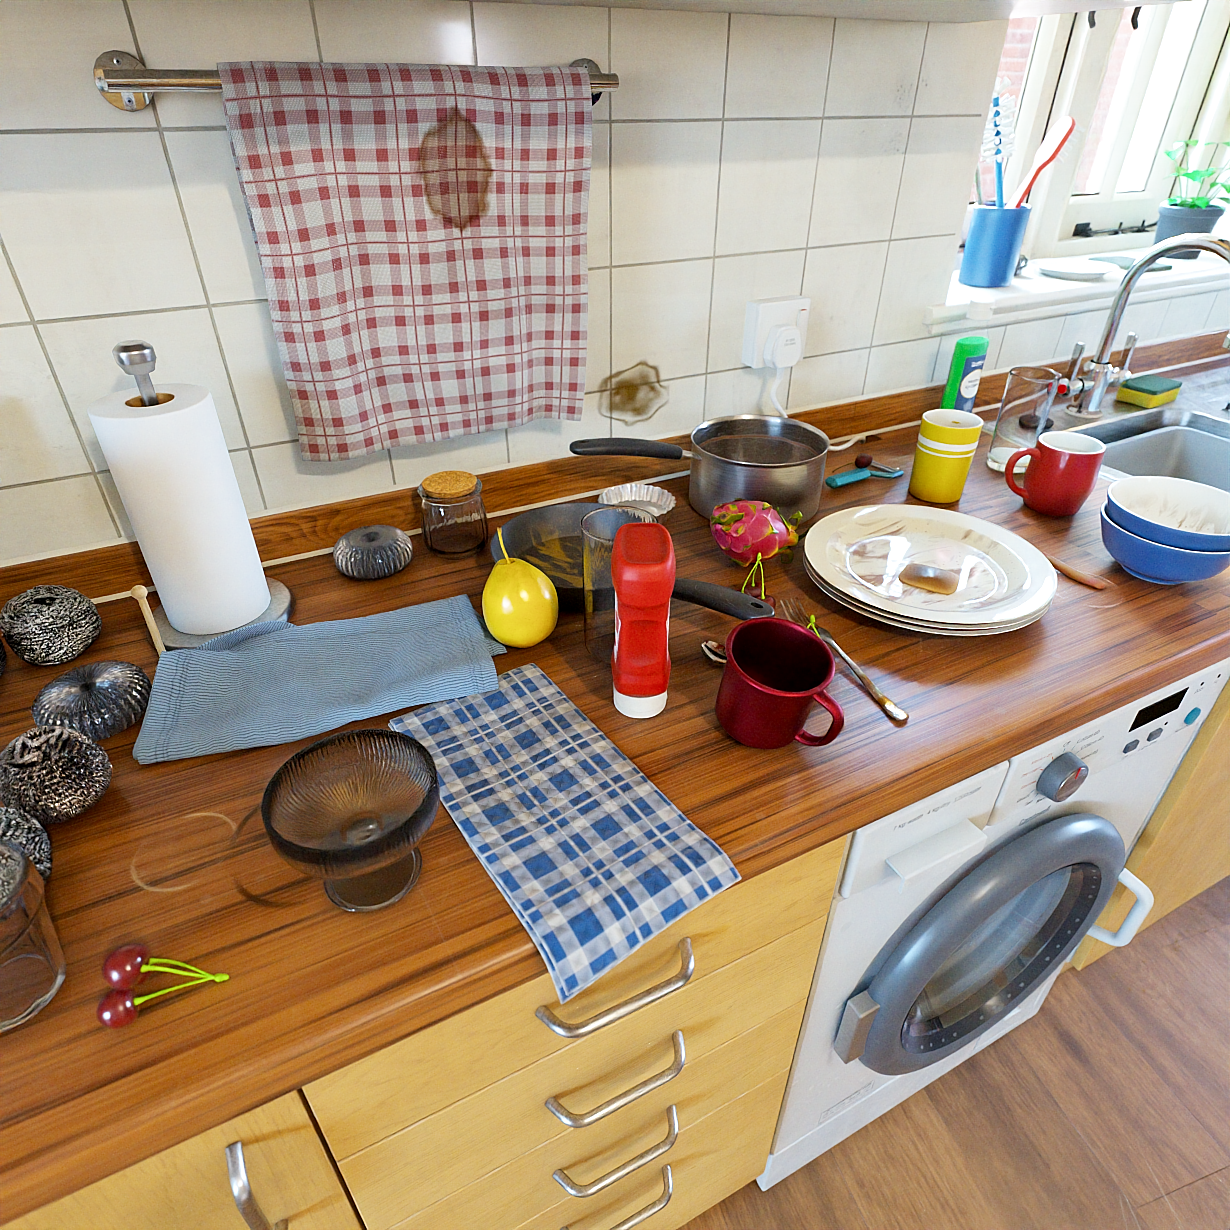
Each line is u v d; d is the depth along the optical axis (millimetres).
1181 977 1444
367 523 952
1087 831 908
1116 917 1230
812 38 916
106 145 679
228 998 477
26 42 627
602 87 783
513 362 870
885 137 1025
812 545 882
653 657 636
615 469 1079
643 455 952
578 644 785
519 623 735
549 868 550
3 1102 428
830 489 1093
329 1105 524
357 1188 593
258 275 780
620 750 655
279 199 695
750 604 724
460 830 584
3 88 634
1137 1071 1305
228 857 566
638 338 1007
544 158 786
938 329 1226
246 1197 485
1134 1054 1328
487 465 999
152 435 667
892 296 1164
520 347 866
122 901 535
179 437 680
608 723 686
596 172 879
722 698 653
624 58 834
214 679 703
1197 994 1416
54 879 550
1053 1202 1151
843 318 1142
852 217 1063
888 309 1173
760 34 886
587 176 808
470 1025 553
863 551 900
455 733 668
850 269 1105
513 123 754
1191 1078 1295
